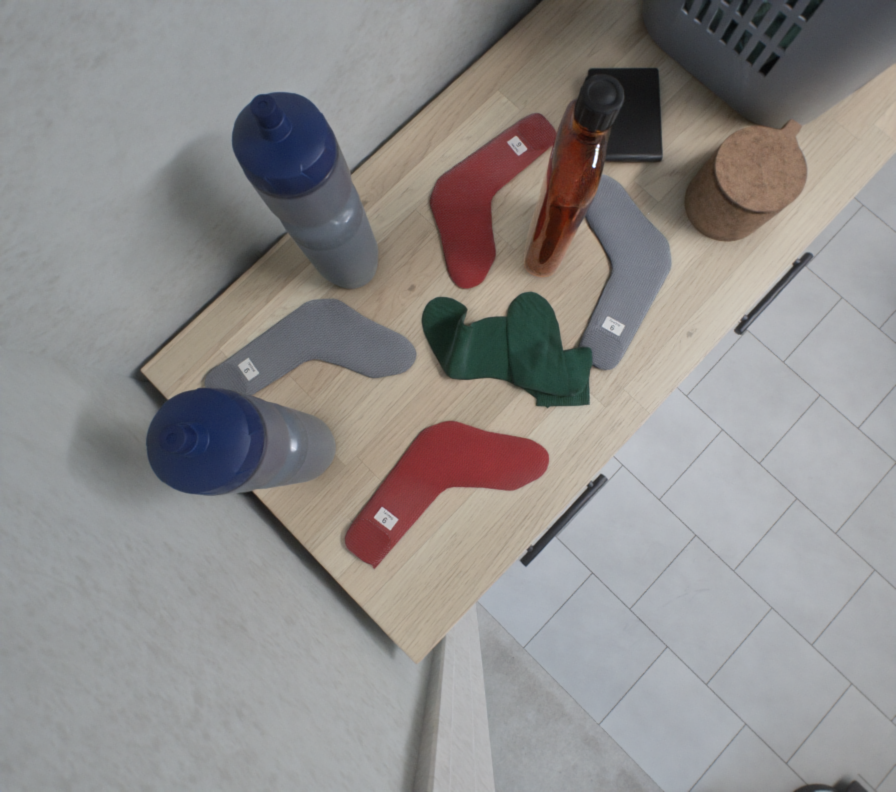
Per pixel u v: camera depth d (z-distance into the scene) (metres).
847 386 1.406
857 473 1.372
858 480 1.369
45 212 0.327
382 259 0.516
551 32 0.553
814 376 1.410
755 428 1.390
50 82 0.275
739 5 0.445
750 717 1.285
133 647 0.252
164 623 0.282
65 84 0.282
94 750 0.197
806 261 0.587
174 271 0.458
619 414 0.493
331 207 0.347
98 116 0.308
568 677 1.300
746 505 1.360
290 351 0.497
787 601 1.325
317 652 0.386
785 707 1.288
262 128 0.289
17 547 0.245
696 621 1.318
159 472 0.275
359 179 0.528
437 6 0.462
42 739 0.185
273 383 0.498
